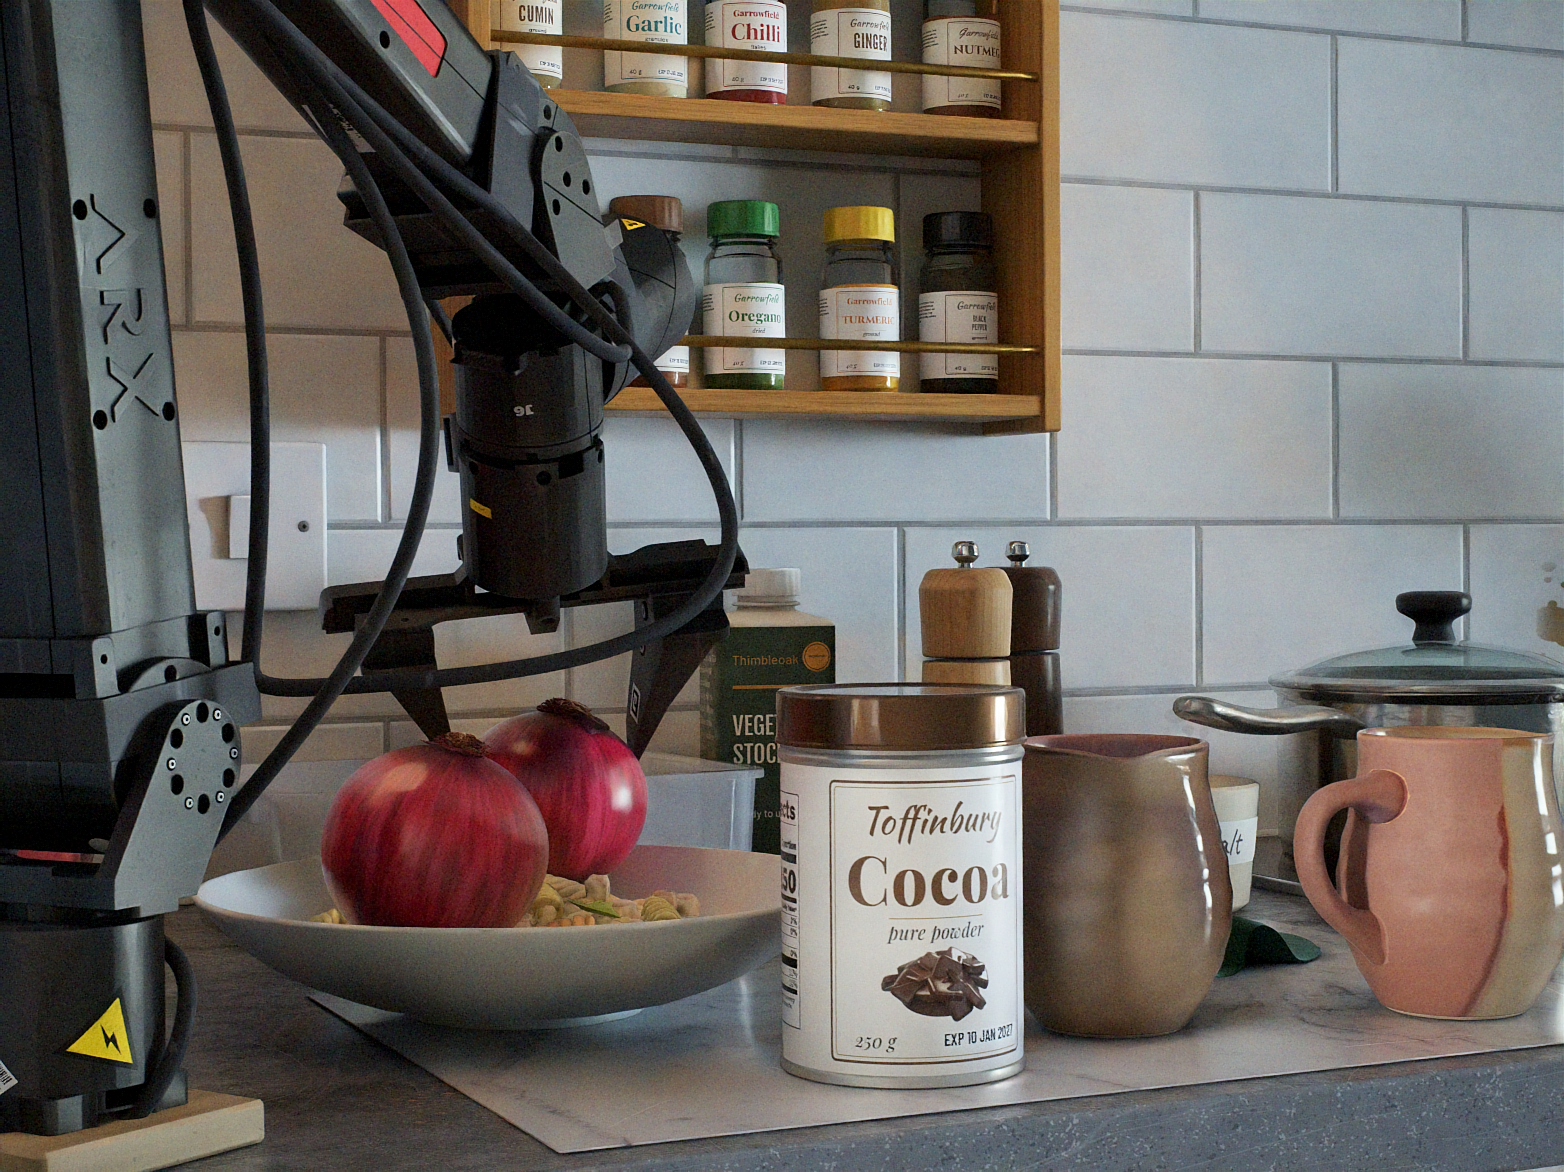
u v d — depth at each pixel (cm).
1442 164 162.9
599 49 139.7
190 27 77.4
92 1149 72.6
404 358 135.5
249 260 78.6
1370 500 160.9
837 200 145.7
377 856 87.8
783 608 133.9
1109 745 98.3
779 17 138.6
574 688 139.5
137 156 76.4
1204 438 155.9
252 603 79.6
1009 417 143.5
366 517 134.7
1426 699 135.3
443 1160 75.9
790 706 86.5
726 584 106.3
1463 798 94.5
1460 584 163.9
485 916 88.8
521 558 100.8
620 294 98.0
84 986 74.4
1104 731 153.2
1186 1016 93.3
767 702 132.0
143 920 75.9
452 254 96.2
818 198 145.2
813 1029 85.9
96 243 74.8
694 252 142.1
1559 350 166.9
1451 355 163.4
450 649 136.7
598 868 106.6
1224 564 156.6
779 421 144.3
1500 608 165.2
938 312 143.6
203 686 77.9
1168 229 154.7
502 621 137.8
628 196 135.9
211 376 131.3
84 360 74.4
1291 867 137.7
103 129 75.1
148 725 76.0
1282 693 142.4
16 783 76.4
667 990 92.8
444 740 91.5
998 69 142.1
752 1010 99.2
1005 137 142.0
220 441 131.0
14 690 77.4
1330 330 159.6
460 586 103.8
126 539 76.0
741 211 138.0
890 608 147.3
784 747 87.5
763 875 107.0
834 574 145.8
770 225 138.7
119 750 75.0
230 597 131.0
